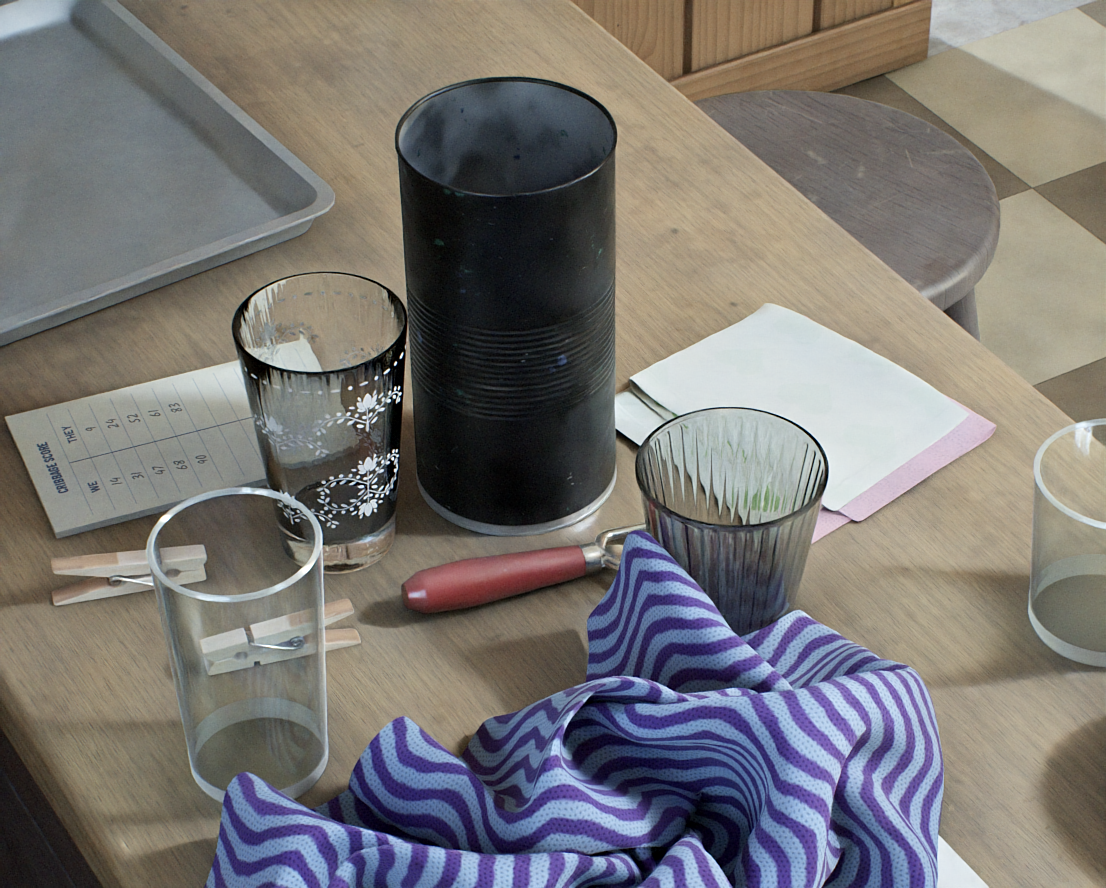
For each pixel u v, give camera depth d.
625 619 1.271
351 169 1.614
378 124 1.651
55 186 1.592
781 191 1.597
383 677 1.288
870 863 1.170
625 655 1.262
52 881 1.495
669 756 1.201
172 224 1.564
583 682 1.285
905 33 3.432
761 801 1.162
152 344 1.484
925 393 1.434
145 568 1.324
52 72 1.687
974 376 1.463
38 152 1.619
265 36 1.728
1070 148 3.328
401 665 1.294
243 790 1.164
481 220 1.245
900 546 1.359
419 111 1.295
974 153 3.320
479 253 1.257
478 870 1.104
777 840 1.121
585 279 1.283
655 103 1.669
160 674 1.289
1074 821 1.219
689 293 1.521
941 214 2.046
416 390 1.345
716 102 2.163
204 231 1.558
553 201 1.243
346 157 1.624
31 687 1.283
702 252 1.550
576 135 1.316
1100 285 3.114
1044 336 3.041
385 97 1.674
